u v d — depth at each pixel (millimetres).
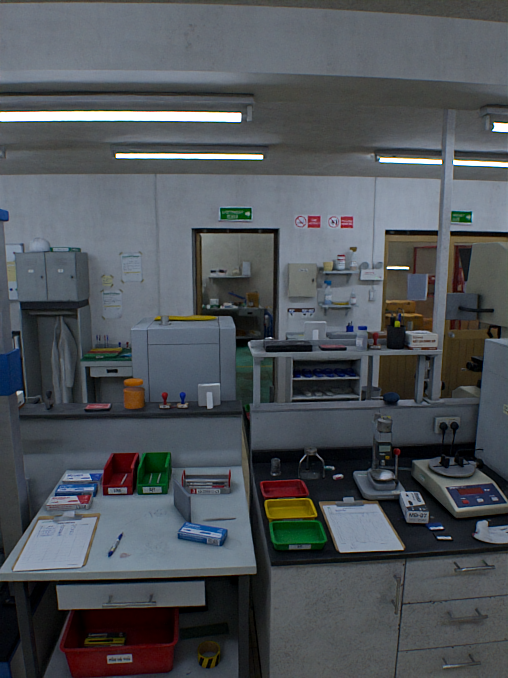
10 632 1637
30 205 4848
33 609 1785
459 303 2614
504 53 1492
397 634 1575
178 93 1622
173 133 3299
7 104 1599
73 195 4864
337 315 5278
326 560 1472
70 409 2124
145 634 1907
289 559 1467
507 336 2473
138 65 1422
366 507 1772
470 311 2499
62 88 1564
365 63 1468
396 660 1599
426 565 1537
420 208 5146
